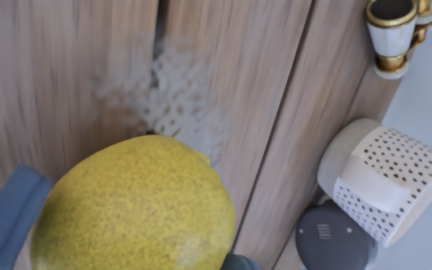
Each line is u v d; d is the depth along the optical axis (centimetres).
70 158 11.5
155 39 12.1
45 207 8.5
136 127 12.5
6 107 9.0
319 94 18.9
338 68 18.6
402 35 15.7
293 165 22.0
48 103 9.8
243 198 20.5
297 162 22.1
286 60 15.5
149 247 7.7
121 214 7.7
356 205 20.5
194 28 11.5
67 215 7.9
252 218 23.0
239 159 17.8
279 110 18.0
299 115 18.9
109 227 7.5
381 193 16.3
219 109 14.7
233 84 14.3
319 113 20.2
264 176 20.5
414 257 28.8
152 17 10.3
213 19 11.8
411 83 28.2
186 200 8.6
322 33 15.9
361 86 21.7
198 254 8.5
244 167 18.6
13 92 8.9
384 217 18.2
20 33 8.1
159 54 11.8
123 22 9.8
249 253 26.6
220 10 11.7
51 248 7.5
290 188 23.9
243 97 15.2
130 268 7.5
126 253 7.5
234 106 15.2
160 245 7.8
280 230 27.6
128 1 9.5
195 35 11.7
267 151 19.4
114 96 11.2
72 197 8.2
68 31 9.0
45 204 8.6
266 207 23.3
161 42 11.4
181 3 10.6
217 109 14.6
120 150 9.4
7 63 8.3
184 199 8.5
